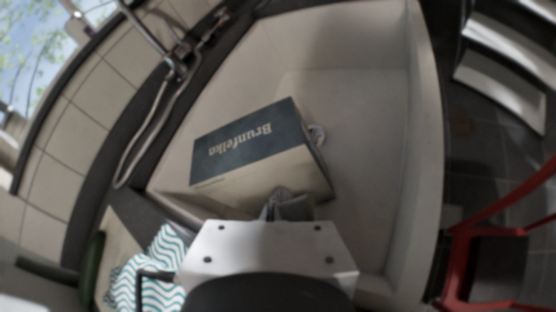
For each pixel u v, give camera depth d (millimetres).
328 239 145
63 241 275
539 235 403
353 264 114
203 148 335
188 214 297
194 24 553
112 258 261
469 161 842
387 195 404
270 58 672
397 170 421
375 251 356
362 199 424
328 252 129
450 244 707
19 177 177
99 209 364
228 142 316
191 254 120
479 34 731
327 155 517
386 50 529
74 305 193
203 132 479
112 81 382
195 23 555
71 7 301
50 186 262
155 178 385
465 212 740
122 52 387
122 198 335
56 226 264
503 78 864
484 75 954
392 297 145
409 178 278
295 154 273
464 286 436
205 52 528
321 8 492
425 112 226
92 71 331
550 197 431
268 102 695
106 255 272
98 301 221
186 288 104
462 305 409
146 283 180
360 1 439
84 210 334
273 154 268
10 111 160
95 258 253
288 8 543
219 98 508
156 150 403
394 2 391
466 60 1072
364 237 380
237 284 71
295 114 289
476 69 1003
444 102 1071
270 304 60
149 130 422
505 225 582
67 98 289
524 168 627
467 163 844
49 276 208
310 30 573
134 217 288
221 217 525
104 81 364
